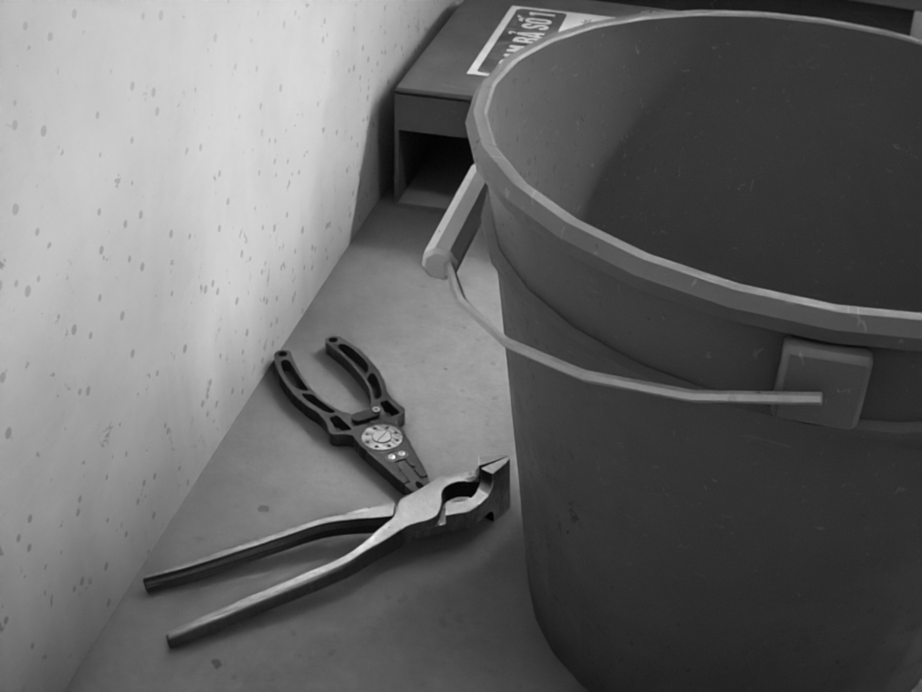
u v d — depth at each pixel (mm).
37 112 468
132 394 596
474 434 736
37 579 525
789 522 439
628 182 622
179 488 672
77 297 526
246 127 684
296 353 801
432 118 921
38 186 478
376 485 695
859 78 601
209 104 629
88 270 532
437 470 708
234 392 734
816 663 495
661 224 642
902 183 610
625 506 474
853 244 637
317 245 845
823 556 448
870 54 594
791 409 386
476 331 827
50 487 527
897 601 472
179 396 653
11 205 461
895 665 513
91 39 498
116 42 520
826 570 453
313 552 649
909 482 422
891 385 390
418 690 574
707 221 647
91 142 515
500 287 522
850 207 630
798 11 1232
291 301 810
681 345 409
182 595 620
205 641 595
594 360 443
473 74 937
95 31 500
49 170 485
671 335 409
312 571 616
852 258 640
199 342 669
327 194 849
